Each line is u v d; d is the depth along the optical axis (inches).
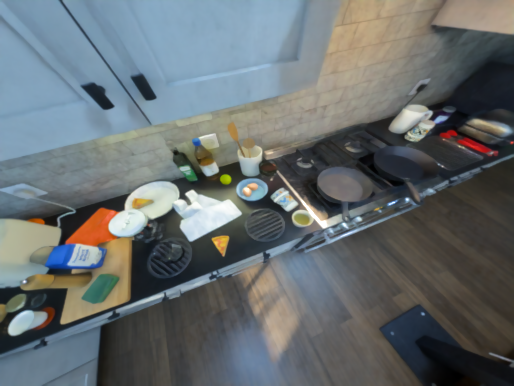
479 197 66.11
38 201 27.68
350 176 30.53
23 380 29.39
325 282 51.71
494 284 48.64
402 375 39.15
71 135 10.88
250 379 40.32
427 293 48.36
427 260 53.61
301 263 55.50
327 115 34.79
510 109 35.62
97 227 28.77
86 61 8.29
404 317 45.07
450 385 37.46
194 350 44.13
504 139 33.17
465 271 51.09
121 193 32.94
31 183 24.57
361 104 35.63
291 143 38.01
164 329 47.23
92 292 21.08
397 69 30.81
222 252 24.04
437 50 30.32
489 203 64.27
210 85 11.27
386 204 29.20
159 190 33.05
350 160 35.80
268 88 12.94
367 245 57.66
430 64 32.73
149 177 31.93
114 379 41.81
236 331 45.94
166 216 29.56
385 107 39.64
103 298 21.27
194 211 27.65
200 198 29.48
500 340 41.61
